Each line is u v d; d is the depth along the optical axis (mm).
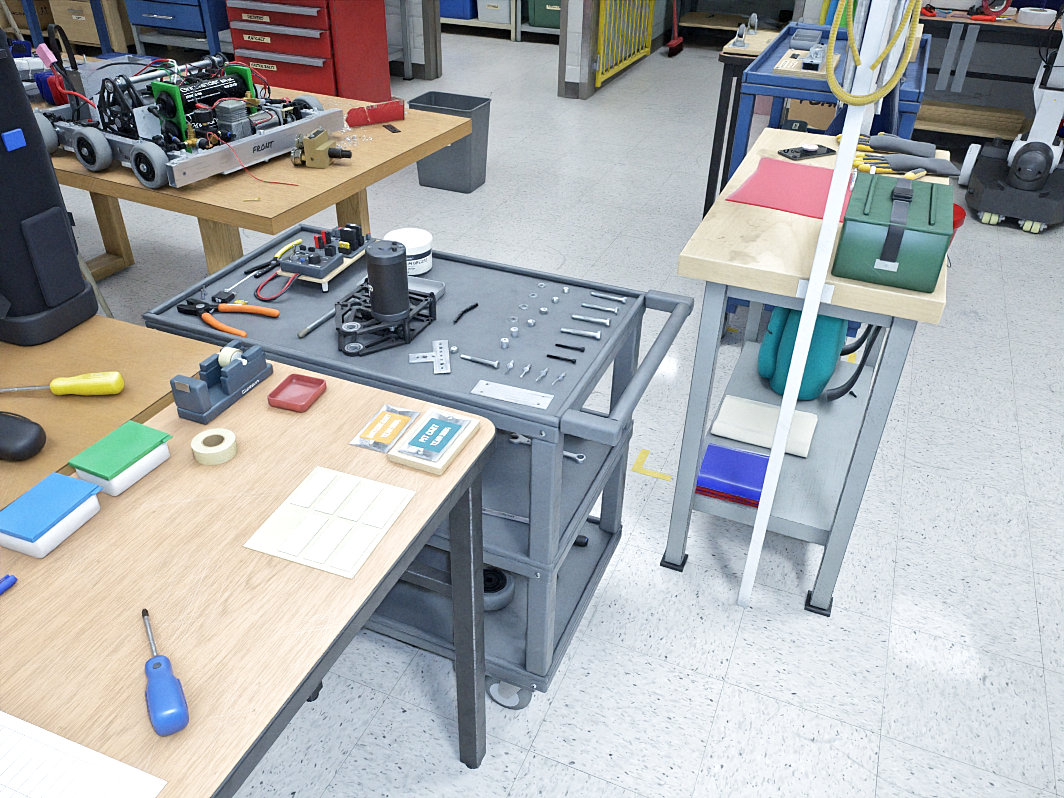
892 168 1930
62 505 949
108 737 749
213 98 2099
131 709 773
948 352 2859
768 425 2125
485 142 4025
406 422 1153
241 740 749
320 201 1956
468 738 1497
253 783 1522
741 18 7052
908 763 1579
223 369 1156
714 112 5314
